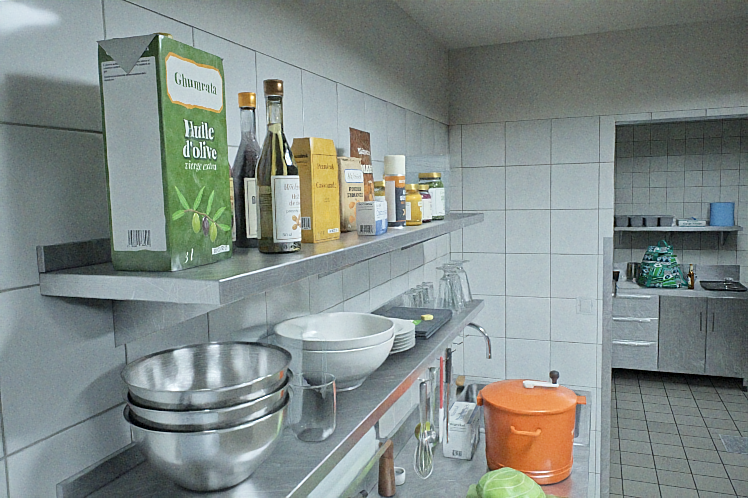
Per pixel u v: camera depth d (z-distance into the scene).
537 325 2.727
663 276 5.284
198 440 0.749
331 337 1.361
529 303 2.730
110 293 0.711
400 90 2.104
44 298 0.762
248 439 0.778
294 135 1.380
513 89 2.659
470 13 2.185
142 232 0.730
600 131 2.546
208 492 0.817
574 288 2.651
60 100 0.781
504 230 2.738
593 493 2.711
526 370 2.766
